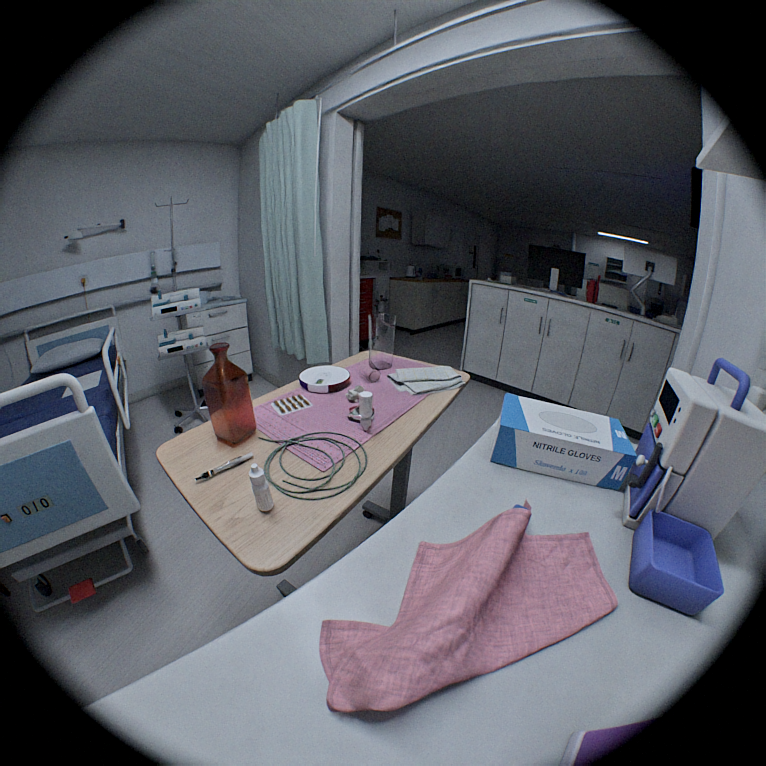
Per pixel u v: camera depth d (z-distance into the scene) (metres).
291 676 0.144
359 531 1.267
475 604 0.160
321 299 1.706
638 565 0.186
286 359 2.441
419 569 0.253
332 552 1.143
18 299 1.113
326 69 1.126
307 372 0.783
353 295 1.901
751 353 0.269
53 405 0.873
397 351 3.808
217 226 2.400
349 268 1.852
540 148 1.954
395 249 4.443
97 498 0.551
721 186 0.334
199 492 0.384
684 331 0.633
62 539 0.456
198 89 1.068
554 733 0.085
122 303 1.885
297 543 0.326
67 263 1.409
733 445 0.149
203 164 2.001
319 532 0.348
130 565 0.722
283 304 1.870
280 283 1.814
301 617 0.199
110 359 1.465
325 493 0.416
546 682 0.125
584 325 1.988
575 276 2.290
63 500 0.463
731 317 0.357
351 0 0.571
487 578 0.176
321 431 0.568
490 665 0.146
